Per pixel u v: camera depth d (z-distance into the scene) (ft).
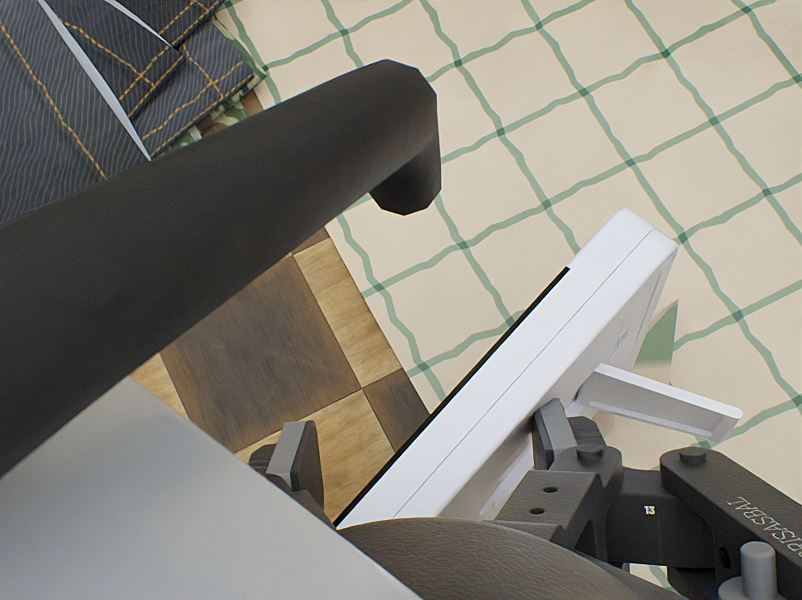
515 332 0.829
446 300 1.189
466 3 1.319
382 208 0.328
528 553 0.422
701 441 1.113
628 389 0.956
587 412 1.069
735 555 0.617
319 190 0.184
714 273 1.177
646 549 0.703
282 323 1.196
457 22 1.310
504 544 0.424
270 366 1.180
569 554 0.437
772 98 1.243
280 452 0.796
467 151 1.250
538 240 1.205
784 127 1.230
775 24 1.275
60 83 1.206
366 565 0.197
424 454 0.801
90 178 1.174
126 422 0.179
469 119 1.264
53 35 1.230
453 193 1.233
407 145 0.229
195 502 0.173
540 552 0.427
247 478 0.193
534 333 0.828
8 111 1.196
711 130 1.236
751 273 1.174
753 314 1.158
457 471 0.795
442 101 1.275
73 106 1.196
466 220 1.220
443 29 1.308
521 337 0.827
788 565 0.562
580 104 1.260
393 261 1.209
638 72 1.269
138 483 0.165
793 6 1.282
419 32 1.309
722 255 1.184
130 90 1.214
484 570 0.399
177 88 1.235
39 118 1.192
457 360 1.164
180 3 1.276
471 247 1.208
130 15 1.253
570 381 0.867
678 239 1.194
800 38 1.267
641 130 1.243
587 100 1.261
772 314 1.157
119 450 0.170
